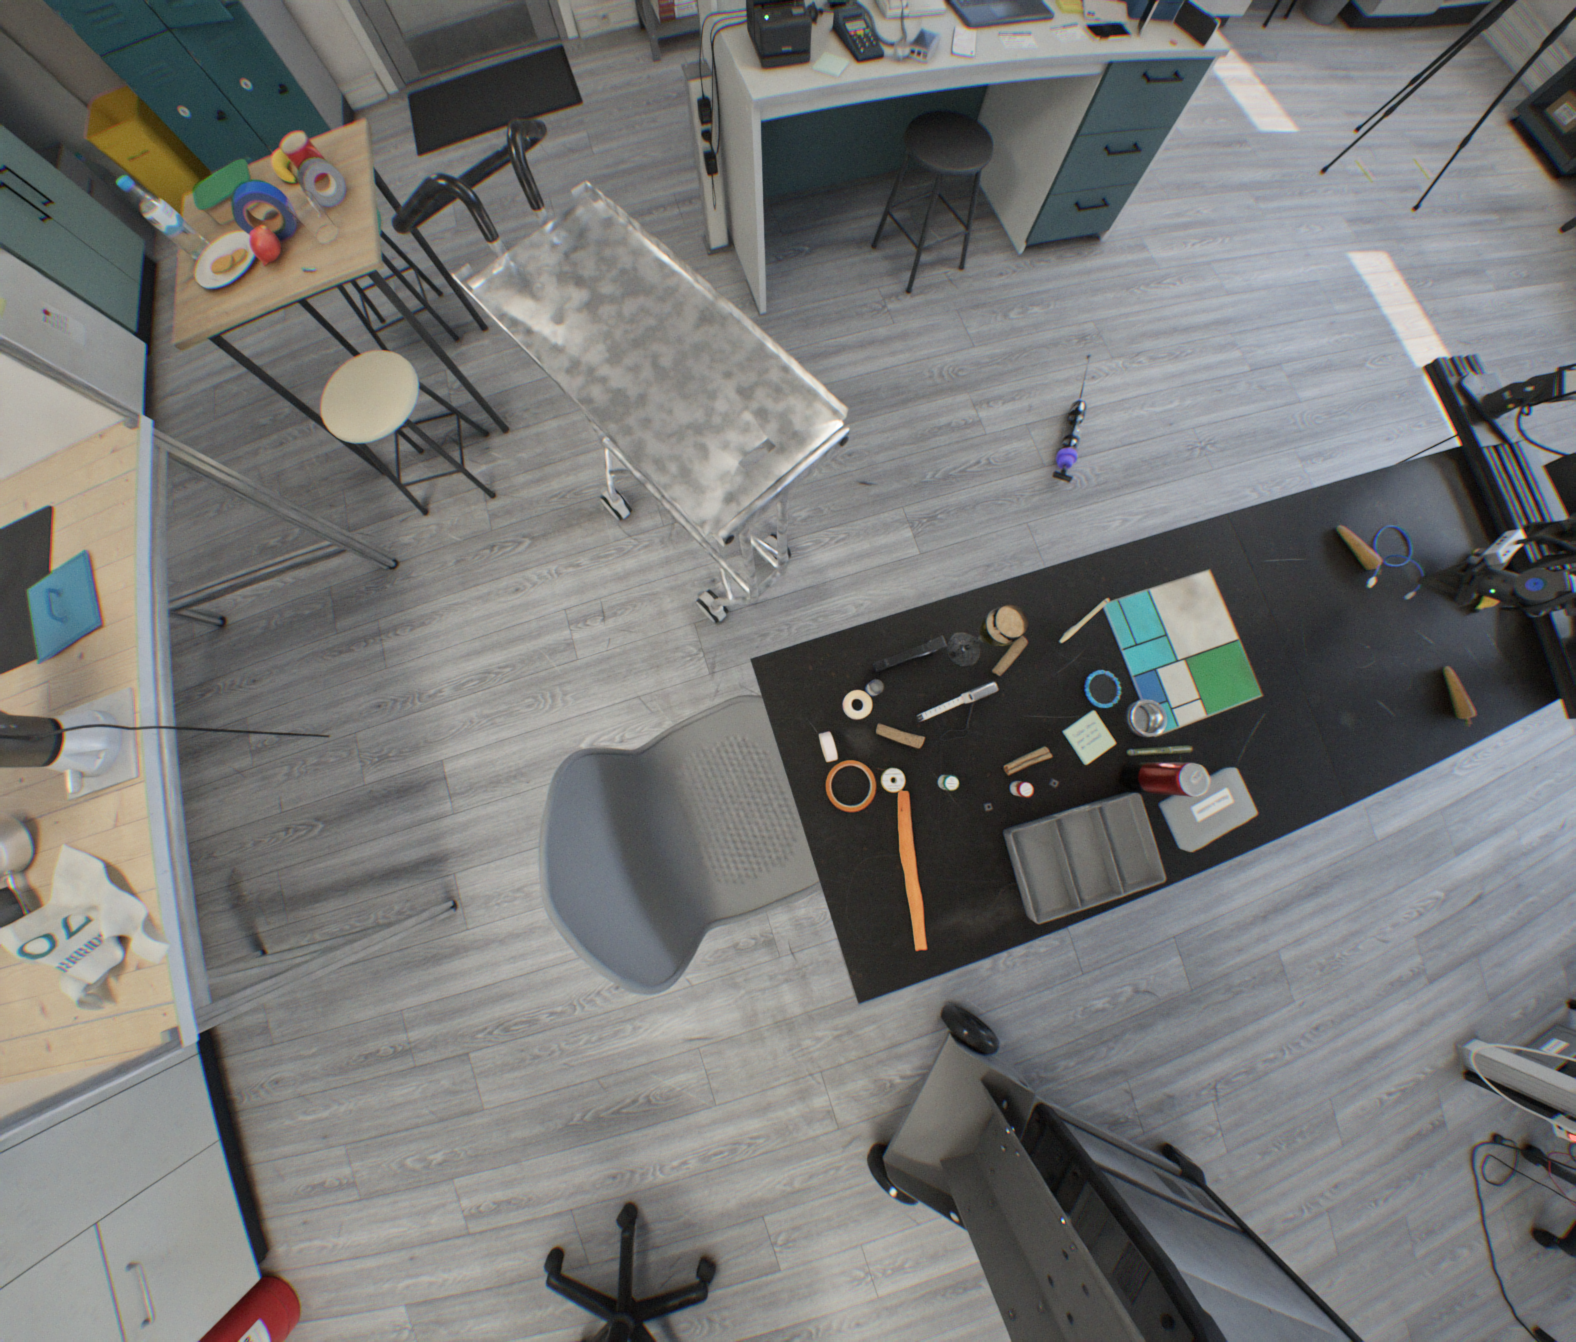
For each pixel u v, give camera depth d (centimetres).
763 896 114.5
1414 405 189.8
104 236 169.0
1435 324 196.9
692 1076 153.2
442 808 164.4
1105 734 94.1
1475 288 201.3
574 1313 142.0
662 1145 150.1
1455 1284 140.6
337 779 165.5
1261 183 206.6
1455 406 104.0
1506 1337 137.6
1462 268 203.0
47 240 146.7
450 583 175.4
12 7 140.9
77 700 83.6
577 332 87.9
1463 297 200.1
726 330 88.0
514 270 90.0
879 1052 154.5
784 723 95.0
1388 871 162.2
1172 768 80.9
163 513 95.8
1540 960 157.0
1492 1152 147.2
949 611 98.2
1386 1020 154.8
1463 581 82.9
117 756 81.3
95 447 91.4
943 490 181.0
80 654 84.9
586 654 171.9
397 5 183.0
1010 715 95.4
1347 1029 154.6
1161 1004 156.4
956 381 187.6
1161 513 180.5
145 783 81.6
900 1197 131.6
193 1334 111.0
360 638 172.5
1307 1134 149.7
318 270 110.2
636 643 172.6
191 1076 137.7
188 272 111.0
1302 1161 148.4
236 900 159.3
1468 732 95.3
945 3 125.0
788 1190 148.3
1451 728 95.4
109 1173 109.2
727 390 86.2
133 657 84.9
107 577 87.2
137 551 88.3
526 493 180.3
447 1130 149.9
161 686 89.7
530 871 161.8
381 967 157.0
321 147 116.7
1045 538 178.7
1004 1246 108.3
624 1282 133.8
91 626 84.8
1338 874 162.1
